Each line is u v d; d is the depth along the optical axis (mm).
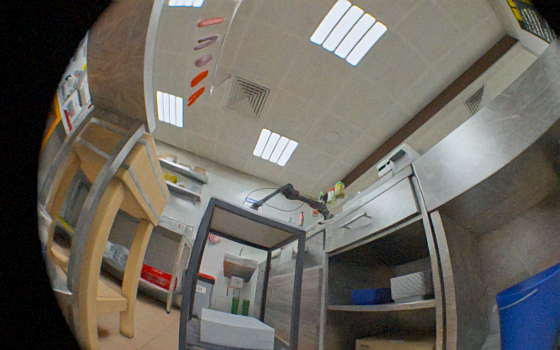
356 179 2569
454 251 398
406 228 553
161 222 1349
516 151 231
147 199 520
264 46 1253
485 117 323
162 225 1317
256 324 623
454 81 1313
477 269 502
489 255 576
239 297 1926
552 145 150
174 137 2138
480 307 393
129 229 1371
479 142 340
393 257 886
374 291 650
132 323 316
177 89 1477
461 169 385
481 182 326
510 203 397
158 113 1694
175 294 1211
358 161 2581
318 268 873
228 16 899
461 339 246
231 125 2068
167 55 1041
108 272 871
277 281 1349
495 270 514
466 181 364
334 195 1483
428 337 463
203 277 1549
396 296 534
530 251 361
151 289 1268
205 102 1725
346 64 1425
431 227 454
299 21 1054
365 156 2487
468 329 283
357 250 765
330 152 2464
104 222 238
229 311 1754
